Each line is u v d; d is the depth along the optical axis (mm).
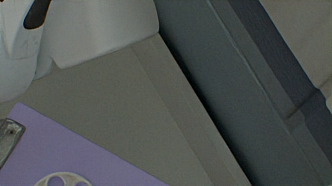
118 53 1065
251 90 826
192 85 1005
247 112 870
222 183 989
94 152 1024
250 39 759
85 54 672
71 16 672
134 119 1044
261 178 940
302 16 639
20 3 628
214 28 834
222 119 963
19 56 640
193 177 1033
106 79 1054
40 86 1042
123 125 1041
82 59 675
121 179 1019
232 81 865
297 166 815
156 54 970
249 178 983
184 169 1035
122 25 671
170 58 966
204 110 954
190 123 985
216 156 953
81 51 673
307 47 658
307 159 787
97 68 1057
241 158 972
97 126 1036
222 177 975
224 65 863
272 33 707
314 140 739
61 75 1049
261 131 860
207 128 948
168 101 1029
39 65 711
